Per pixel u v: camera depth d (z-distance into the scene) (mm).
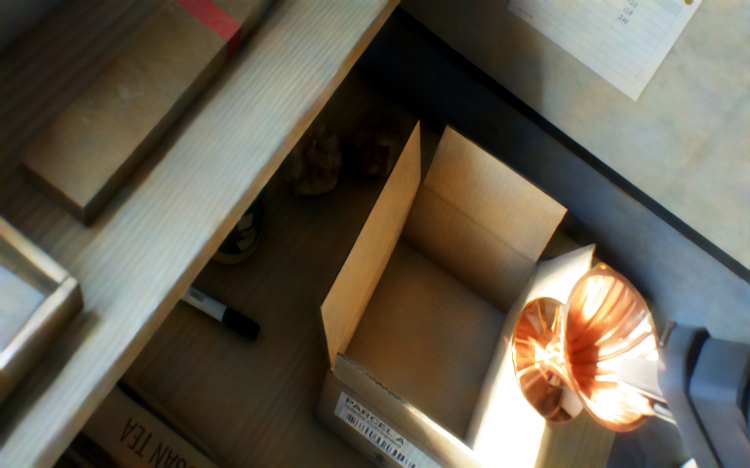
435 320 1014
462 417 957
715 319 1094
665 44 892
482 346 1013
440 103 1152
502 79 1058
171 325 925
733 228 990
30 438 438
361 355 962
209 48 576
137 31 592
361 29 654
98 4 595
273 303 971
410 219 1023
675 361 600
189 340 922
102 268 494
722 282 1049
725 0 830
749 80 866
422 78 1143
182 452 836
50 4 579
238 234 930
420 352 986
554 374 717
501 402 829
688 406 603
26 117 533
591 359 711
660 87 930
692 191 991
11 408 443
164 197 529
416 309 1014
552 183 1117
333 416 880
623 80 950
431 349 992
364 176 1102
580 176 1079
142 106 536
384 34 1136
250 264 989
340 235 1044
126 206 519
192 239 519
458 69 1092
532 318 725
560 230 1146
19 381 447
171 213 525
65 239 498
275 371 929
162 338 915
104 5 596
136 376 887
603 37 931
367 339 975
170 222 521
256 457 876
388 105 1179
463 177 932
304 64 619
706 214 1000
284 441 893
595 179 1067
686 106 926
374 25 671
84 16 586
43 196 508
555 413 712
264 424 896
